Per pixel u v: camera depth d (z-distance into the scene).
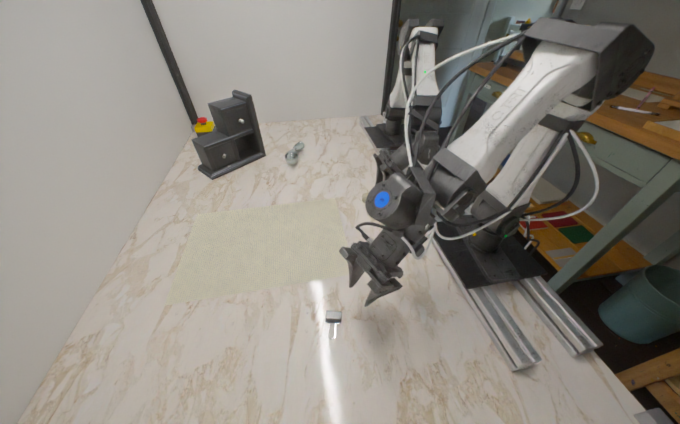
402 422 0.384
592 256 1.083
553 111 0.370
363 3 1.019
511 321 0.462
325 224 0.710
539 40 0.326
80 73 0.581
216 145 0.844
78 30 0.592
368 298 0.430
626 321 1.149
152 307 0.522
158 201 0.784
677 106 0.984
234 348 0.463
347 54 1.129
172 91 1.022
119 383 0.421
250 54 1.059
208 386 0.418
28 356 0.407
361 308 0.522
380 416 0.390
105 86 0.655
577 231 1.426
